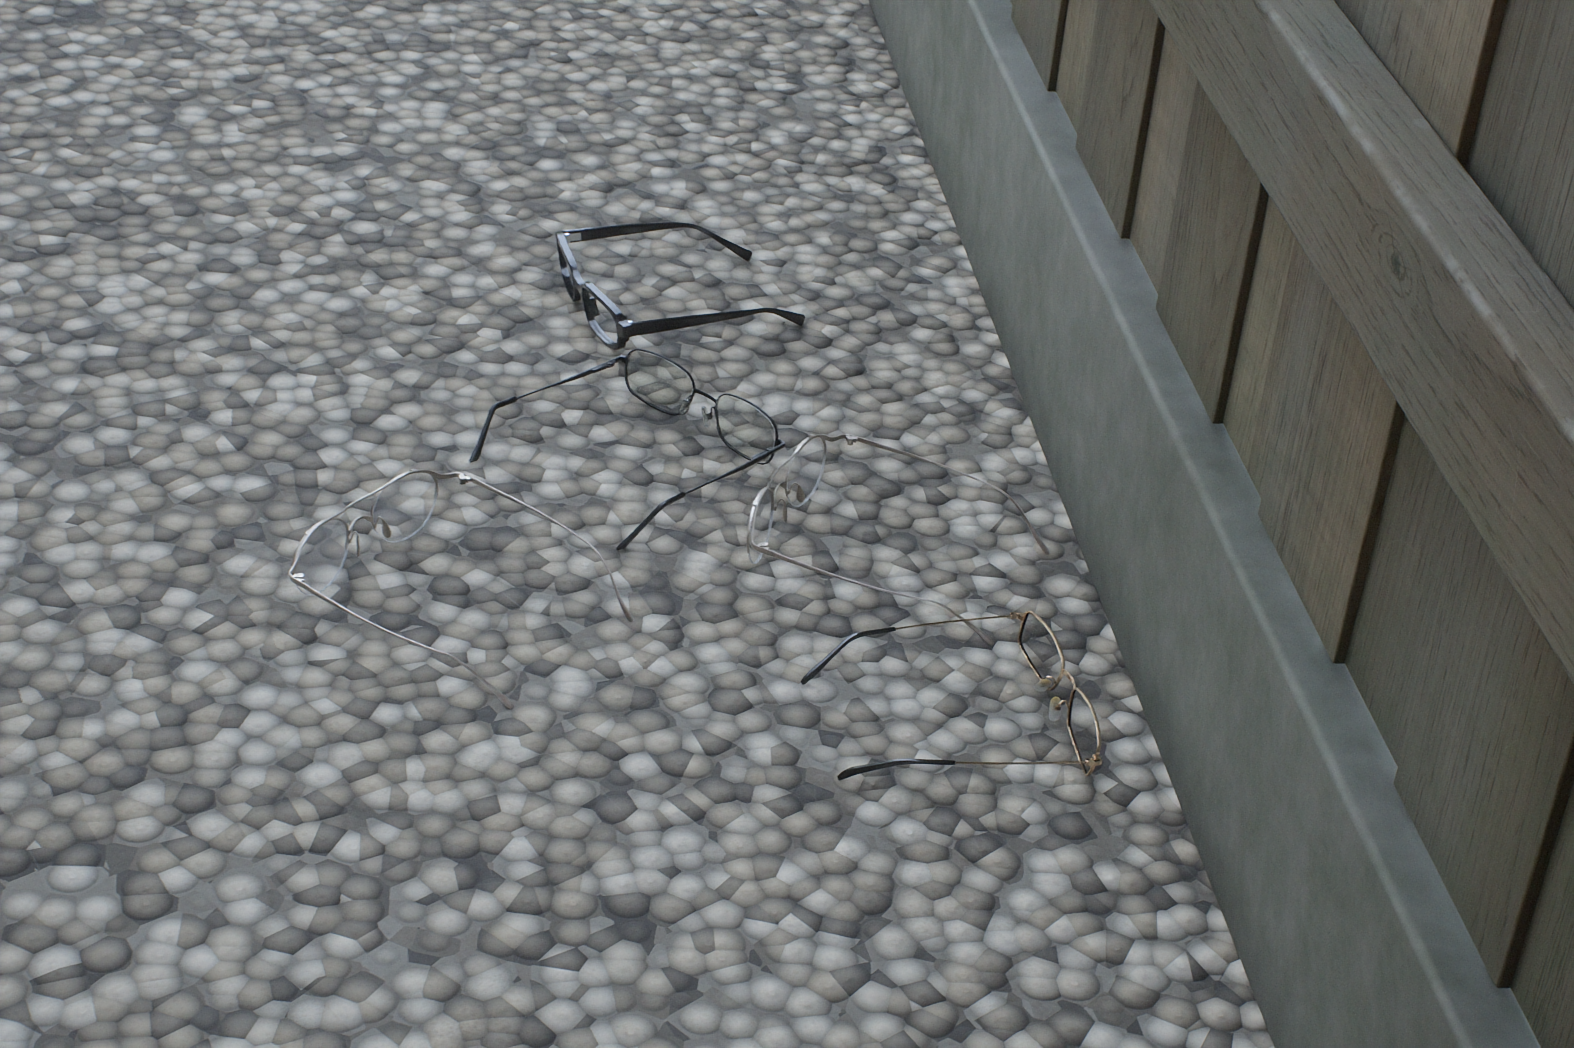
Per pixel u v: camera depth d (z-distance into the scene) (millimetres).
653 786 1314
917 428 1634
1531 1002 980
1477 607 1014
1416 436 1089
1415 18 1077
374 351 1660
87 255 1736
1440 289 958
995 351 1726
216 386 1608
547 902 1235
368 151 1905
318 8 2120
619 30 2133
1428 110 1063
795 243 1836
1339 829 1107
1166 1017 1203
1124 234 1516
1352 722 1144
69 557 1442
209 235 1774
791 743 1353
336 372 1634
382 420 1590
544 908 1231
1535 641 963
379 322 1692
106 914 1204
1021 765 1353
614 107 2005
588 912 1231
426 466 1550
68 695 1338
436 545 1481
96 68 1987
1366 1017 1077
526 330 1699
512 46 2088
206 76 1991
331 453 1554
